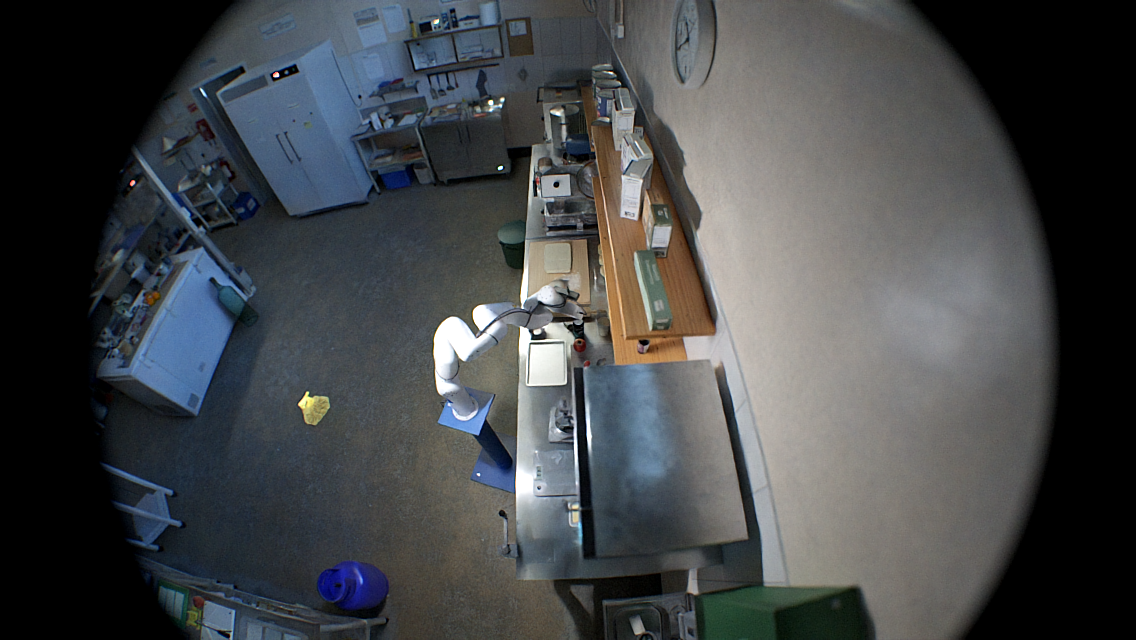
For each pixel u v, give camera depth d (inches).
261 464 99.12
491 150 154.19
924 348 13.55
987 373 10.06
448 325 51.15
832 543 20.16
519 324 56.80
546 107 113.00
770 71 22.89
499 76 144.78
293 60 101.61
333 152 138.66
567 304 64.35
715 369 42.62
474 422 67.54
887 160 14.23
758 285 30.96
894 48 11.49
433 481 97.38
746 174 30.45
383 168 159.92
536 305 58.07
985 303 10.02
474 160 157.71
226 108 108.45
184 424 106.41
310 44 116.78
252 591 77.59
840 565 18.98
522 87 150.21
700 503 32.30
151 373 87.59
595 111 85.13
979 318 10.37
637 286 45.23
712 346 43.30
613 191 55.89
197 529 85.71
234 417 108.20
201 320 111.75
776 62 21.77
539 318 57.33
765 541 29.39
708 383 38.82
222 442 102.89
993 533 8.97
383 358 119.44
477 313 51.69
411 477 97.97
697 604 30.43
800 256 23.90
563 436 65.90
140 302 97.02
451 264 141.37
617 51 89.08
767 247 28.60
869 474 17.34
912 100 11.59
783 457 27.56
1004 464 8.99
